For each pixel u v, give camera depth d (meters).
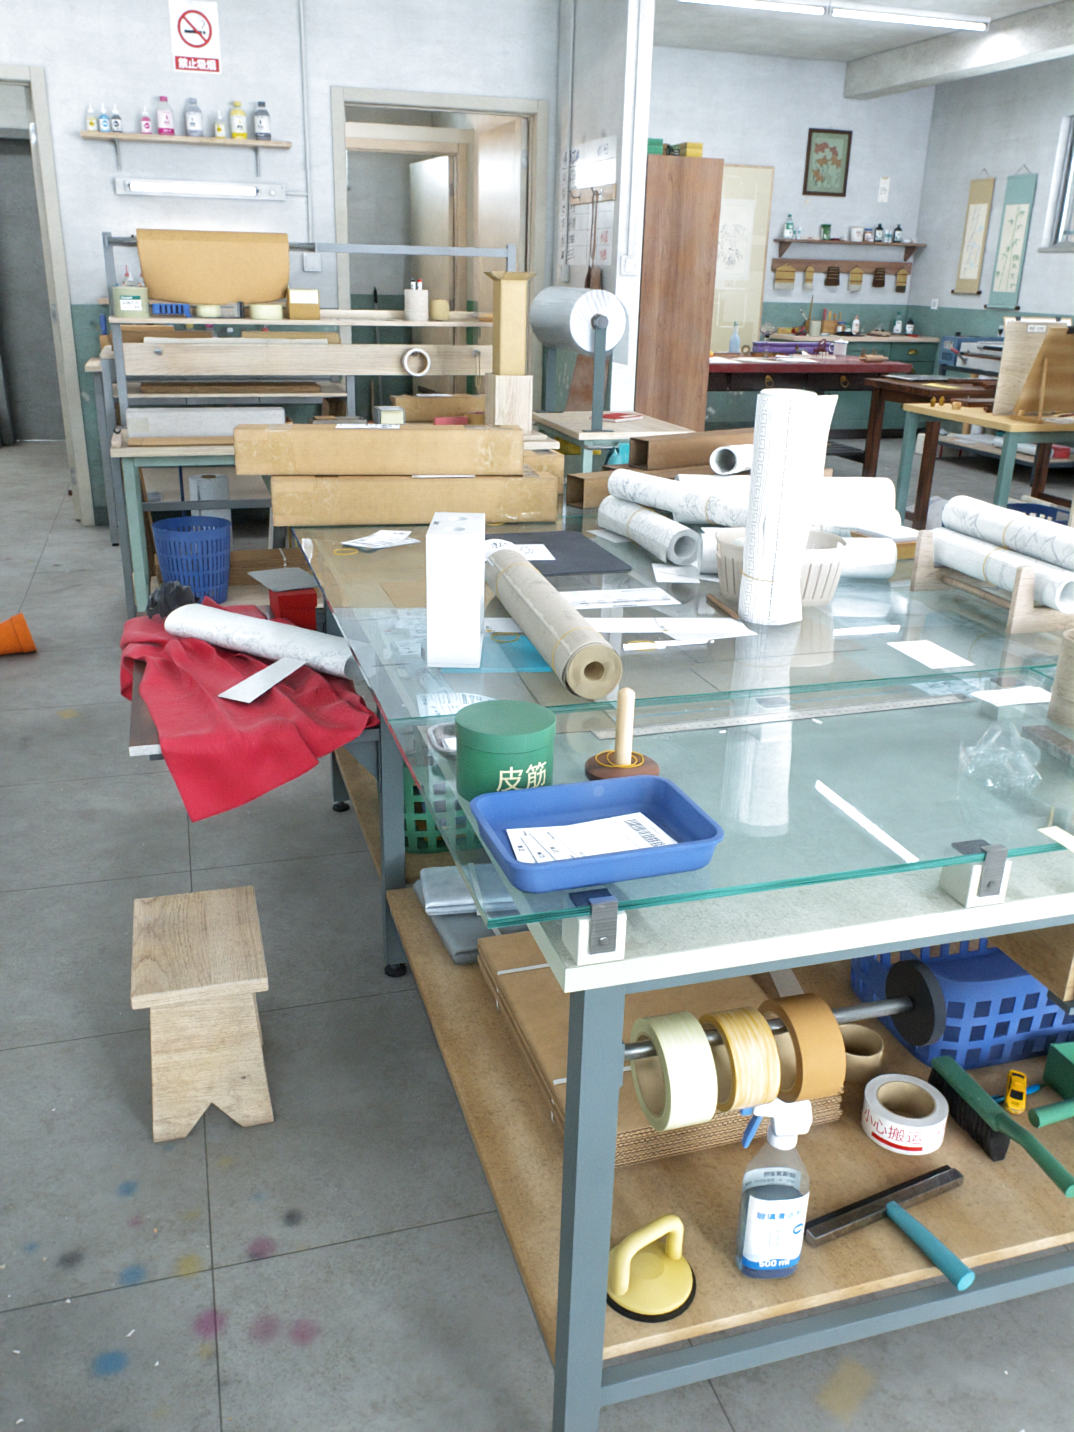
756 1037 1.138
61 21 5.328
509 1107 1.670
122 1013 2.186
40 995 2.233
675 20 8.094
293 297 4.083
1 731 3.464
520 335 4.051
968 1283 1.388
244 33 5.552
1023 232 8.896
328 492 2.368
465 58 5.866
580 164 5.809
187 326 5.864
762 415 1.709
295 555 4.385
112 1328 1.541
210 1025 1.821
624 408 5.721
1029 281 8.904
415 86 5.846
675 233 5.510
